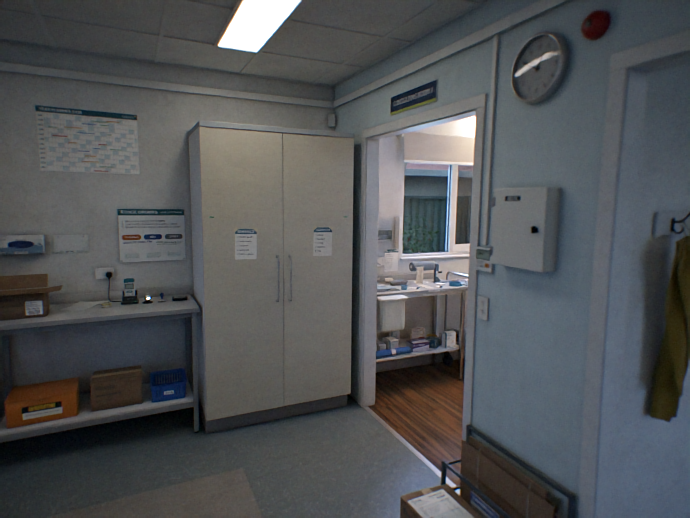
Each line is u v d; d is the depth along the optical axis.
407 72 2.863
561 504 1.988
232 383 3.231
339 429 3.324
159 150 3.419
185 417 3.496
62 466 2.880
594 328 1.790
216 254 3.084
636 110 1.685
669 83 1.892
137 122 3.340
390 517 2.424
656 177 1.929
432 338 4.254
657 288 2.016
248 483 2.697
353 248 3.722
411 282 4.323
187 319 3.587
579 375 1.873
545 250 1.913
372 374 3.683
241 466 2.864
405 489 2.654
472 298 2.415
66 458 2.966
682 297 1.916
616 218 1.709
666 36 1.539
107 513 2.456
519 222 2.013
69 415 2.989
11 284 2.978
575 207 1.855
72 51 3.136
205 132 2.970
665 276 2.029
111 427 3.351
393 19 2.499
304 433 3.264
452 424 3.422
